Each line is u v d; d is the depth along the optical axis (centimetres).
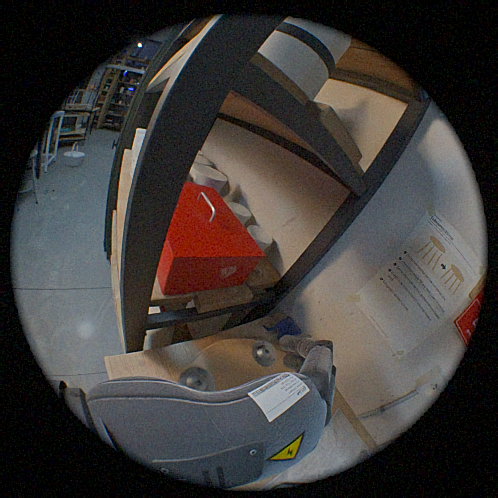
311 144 17.9
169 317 31.4
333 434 26.8
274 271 56.9
